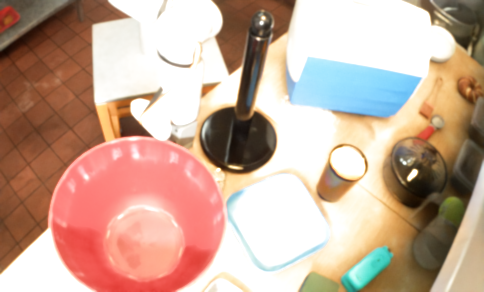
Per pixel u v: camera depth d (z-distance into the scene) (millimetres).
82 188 635
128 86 1125
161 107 631
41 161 1735
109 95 1100
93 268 601
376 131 901
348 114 919
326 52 721
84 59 2131
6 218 1540
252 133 825
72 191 611
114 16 2369
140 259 669
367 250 729
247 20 2460
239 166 781
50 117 1882
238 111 730
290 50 837
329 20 708
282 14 2543
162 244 691
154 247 685
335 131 885
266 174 803
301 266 700
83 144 1818
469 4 1293
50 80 2020
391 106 849
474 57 1462
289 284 678
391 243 741
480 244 255
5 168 1681
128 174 691
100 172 656
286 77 920
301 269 697
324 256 715
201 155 811
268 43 587
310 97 847
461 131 943
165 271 662
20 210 1577
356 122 908
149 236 696
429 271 709
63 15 2350
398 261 719
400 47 723
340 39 716
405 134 908
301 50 749
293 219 751
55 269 635
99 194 673
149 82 1142
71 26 2289
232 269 685
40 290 605
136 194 718
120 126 1766
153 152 664
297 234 734
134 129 1899
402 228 763
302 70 768
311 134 873
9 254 1447
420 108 966
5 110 1872
